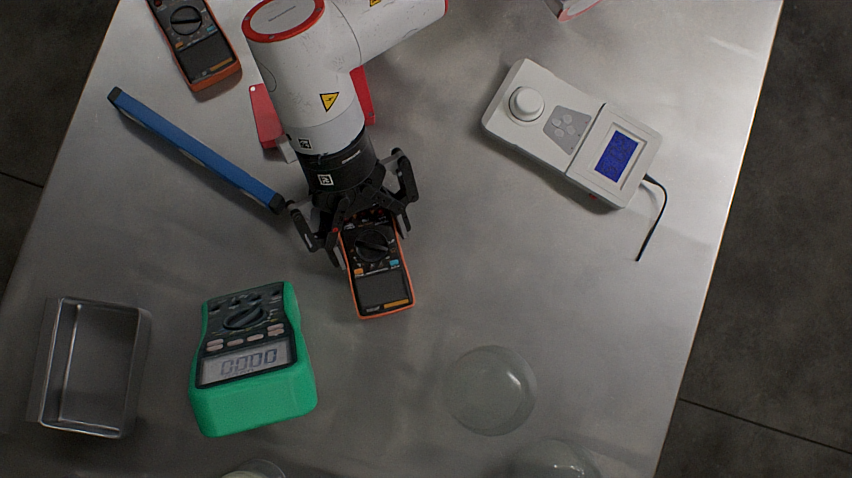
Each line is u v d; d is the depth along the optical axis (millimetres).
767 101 2137
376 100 1164
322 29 908
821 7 2175
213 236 1134
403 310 1130
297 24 897
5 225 2039
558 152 1137
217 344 980
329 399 1113
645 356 1132
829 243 2096
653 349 1133
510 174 1157
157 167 1143
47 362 1048
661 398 1126
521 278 1140
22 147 2064
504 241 1145
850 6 2178
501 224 1148
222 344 977
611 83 1177
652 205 1158
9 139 2066
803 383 2051
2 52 2093
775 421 2037
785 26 2165
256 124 1126
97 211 1134
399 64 1171
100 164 1142
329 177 1004
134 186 1139
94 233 1130
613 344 1133
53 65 2092
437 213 1147
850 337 2068
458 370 1122
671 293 1143
